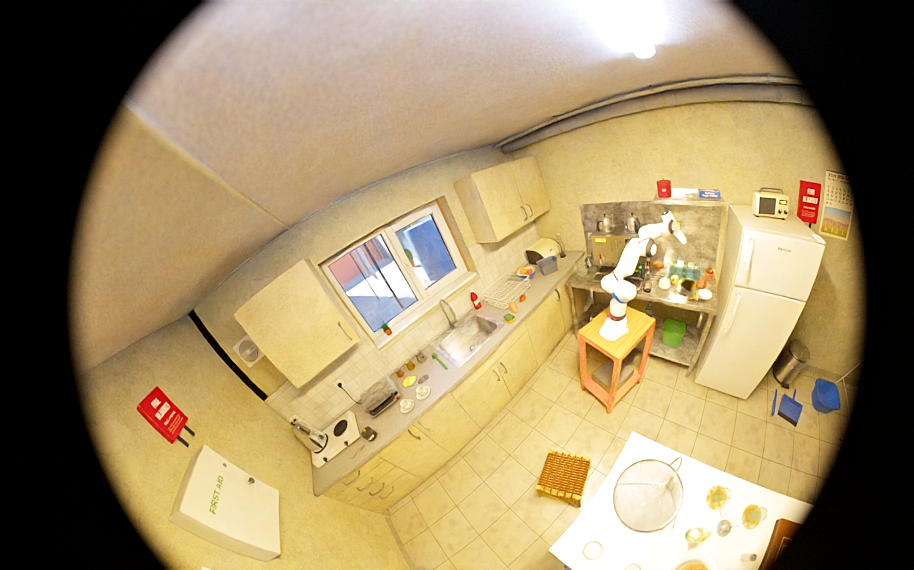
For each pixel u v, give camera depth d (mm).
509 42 300
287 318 954
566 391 1842
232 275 887
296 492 758
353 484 1073
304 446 1192
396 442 1235
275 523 399
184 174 145
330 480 953
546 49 344
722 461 587
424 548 1008
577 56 383
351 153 670
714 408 901
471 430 1658
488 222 1697
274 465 773
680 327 1318
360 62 232
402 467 1301
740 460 481
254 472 595
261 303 849
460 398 1498
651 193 1235
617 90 736
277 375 1162
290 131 316
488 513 1171
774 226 361
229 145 200
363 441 1187
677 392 1222
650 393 1375
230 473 392
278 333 930
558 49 343
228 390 797
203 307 766
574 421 1558
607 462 1140
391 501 1294
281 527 464
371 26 151
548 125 1434
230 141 194
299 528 549
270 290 872
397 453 1254
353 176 962
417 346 1839
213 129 135
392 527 1184
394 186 1449
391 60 266
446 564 866
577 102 956
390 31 180
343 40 156
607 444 1254
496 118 999
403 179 1475
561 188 1898
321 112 326
